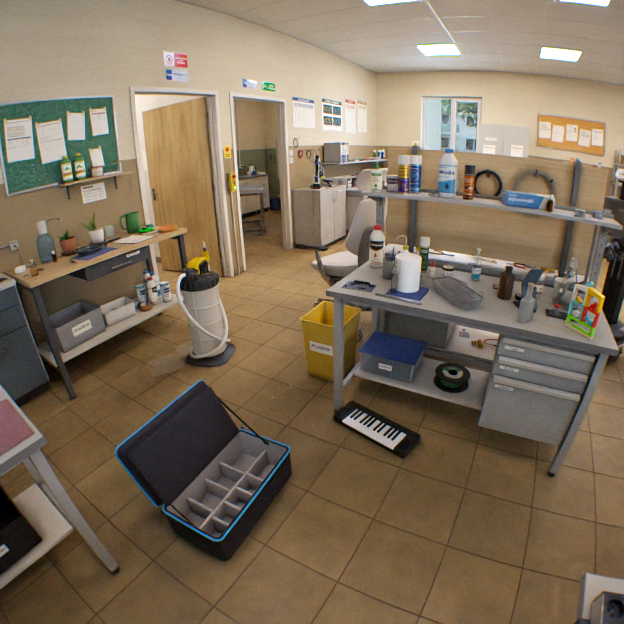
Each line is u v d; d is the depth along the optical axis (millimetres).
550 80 4966
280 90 4230
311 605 1082
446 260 2063
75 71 2105
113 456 1745
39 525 1122
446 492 1511
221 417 1640
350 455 1769
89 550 1224
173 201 4117
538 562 1112
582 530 1189
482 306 1523
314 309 2371
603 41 2740
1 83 1668
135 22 2359
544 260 1803
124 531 1337
